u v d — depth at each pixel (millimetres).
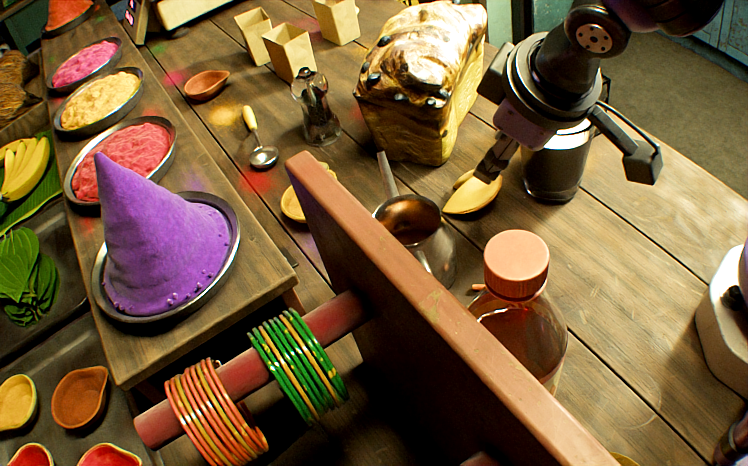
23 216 697
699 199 522
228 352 498
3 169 808
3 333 555
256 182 651
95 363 507
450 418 281
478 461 230
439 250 466
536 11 1733
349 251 268
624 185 553
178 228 412
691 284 460
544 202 556
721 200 516
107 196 377
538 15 1750
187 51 939
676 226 505
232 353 497
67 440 451
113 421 460
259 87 798
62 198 712
